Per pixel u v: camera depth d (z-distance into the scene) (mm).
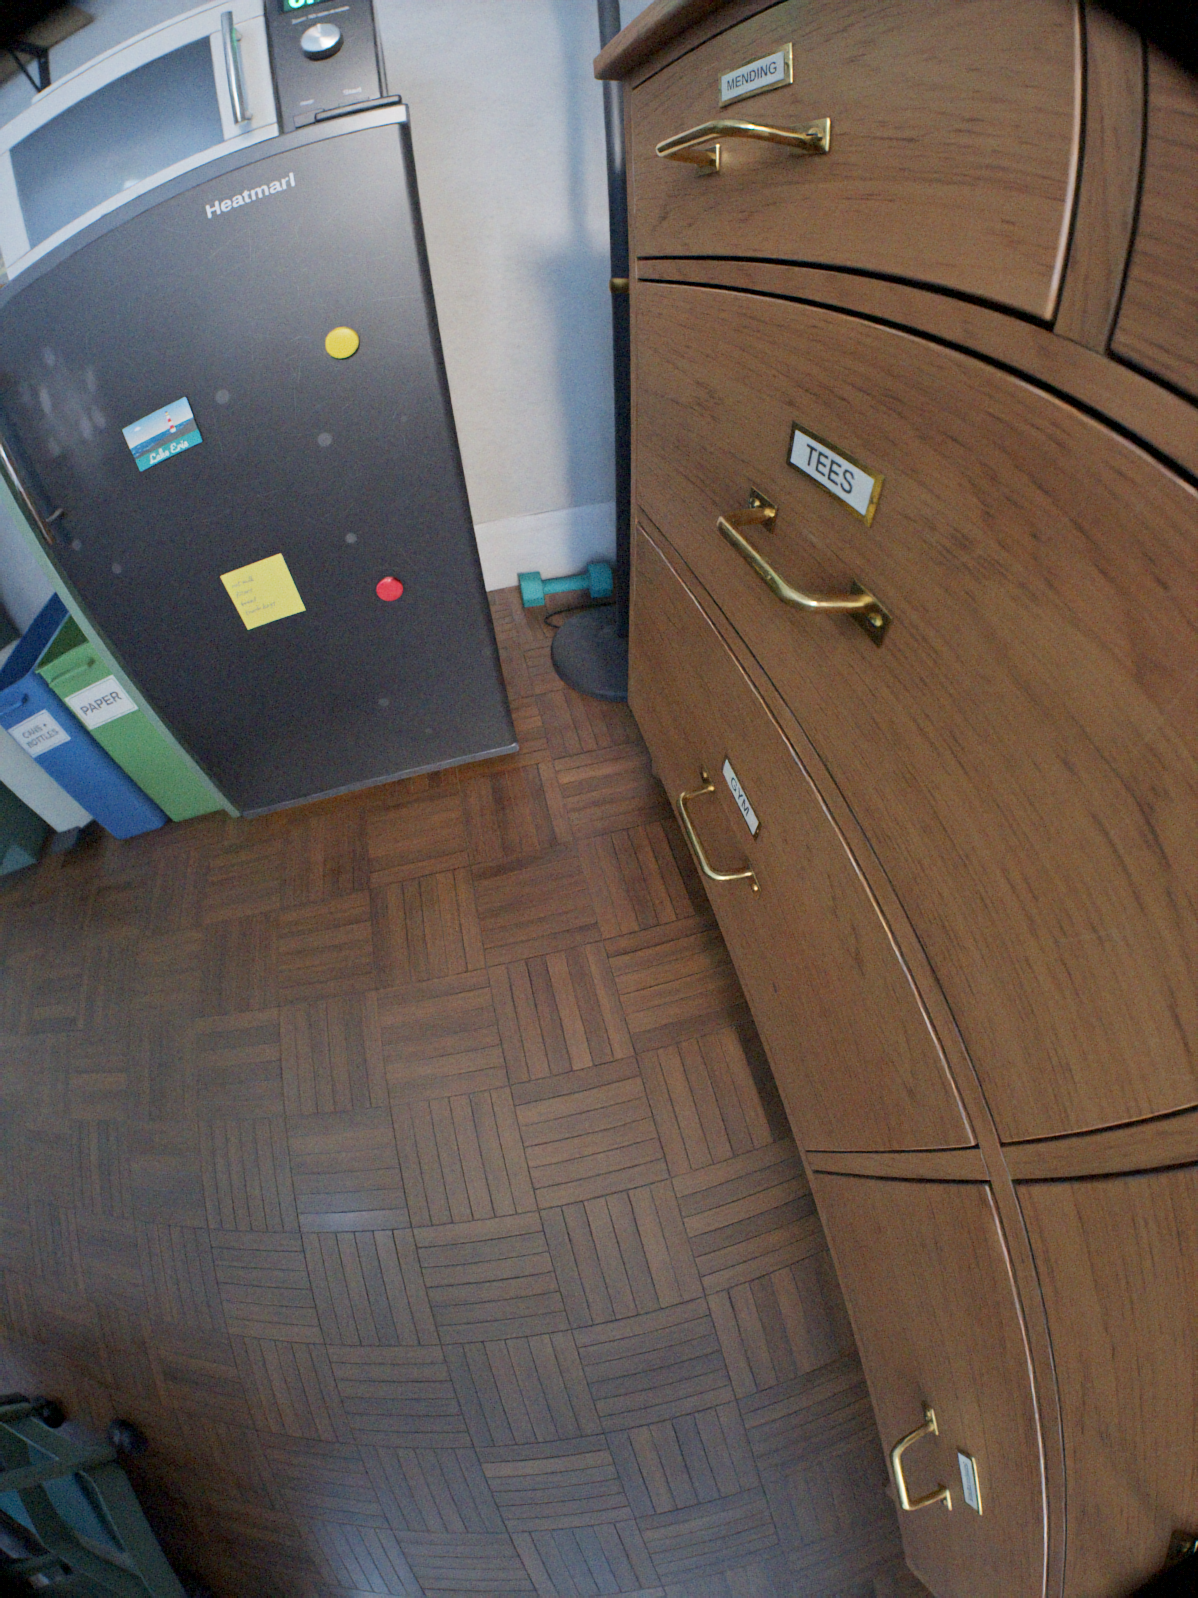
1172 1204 66
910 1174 230
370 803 807
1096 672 103
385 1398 342
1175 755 81
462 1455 300
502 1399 351
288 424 358
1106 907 111
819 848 301
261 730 641
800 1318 389
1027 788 141
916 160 60
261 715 621
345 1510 220
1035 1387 90
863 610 204
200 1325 361
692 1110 546
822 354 162
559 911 695
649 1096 559
